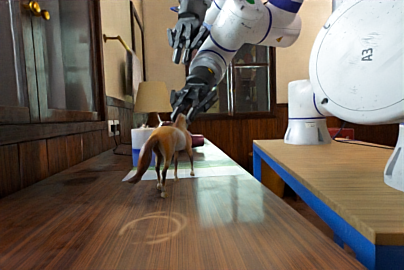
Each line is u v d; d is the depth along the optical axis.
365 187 0.419
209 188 0.466
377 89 0.254
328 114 0.953
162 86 1.319
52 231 0.306
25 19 0.593
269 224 0.304
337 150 0.831
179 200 0.404
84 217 0.346
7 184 0.492
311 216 2.031
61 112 0.755
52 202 0.416
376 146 0.862
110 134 1.217
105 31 1.230
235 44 0.632
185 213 0.348
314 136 1.002
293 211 0.341
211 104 0.583
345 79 0.284
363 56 0.265
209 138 2.791
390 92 0.244
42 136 0.593
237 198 0.404
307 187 0.468
